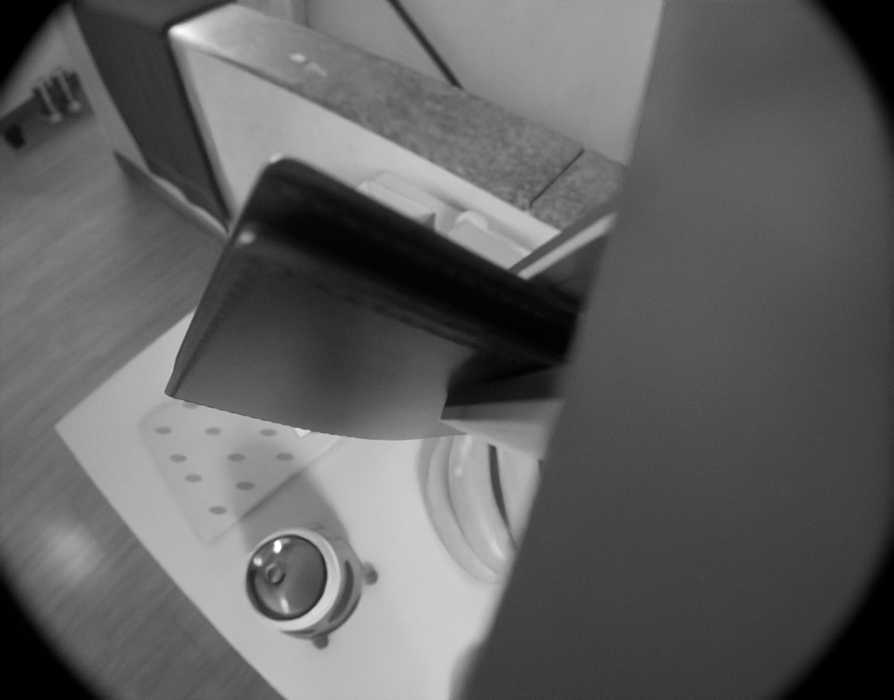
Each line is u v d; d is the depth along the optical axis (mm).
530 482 336
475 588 371
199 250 1519
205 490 390
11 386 1187
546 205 556
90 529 1003
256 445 416
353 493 409
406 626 352
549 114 1635
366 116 643
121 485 394
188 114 985
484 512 341
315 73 707
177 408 430
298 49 754
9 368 1218
